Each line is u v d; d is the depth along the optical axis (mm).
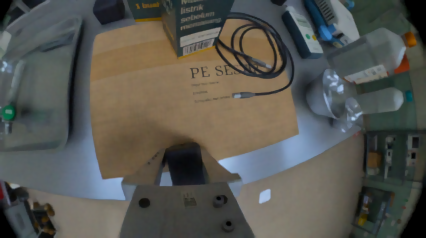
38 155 105
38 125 110
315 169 1251
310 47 201
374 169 1411
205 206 57
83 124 135
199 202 59
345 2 269
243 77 184
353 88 287
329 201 1301
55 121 121
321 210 1249
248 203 1034
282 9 239
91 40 145
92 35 146
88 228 682
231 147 170
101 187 131
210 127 167
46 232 419
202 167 125
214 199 57
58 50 127
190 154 122
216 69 177
